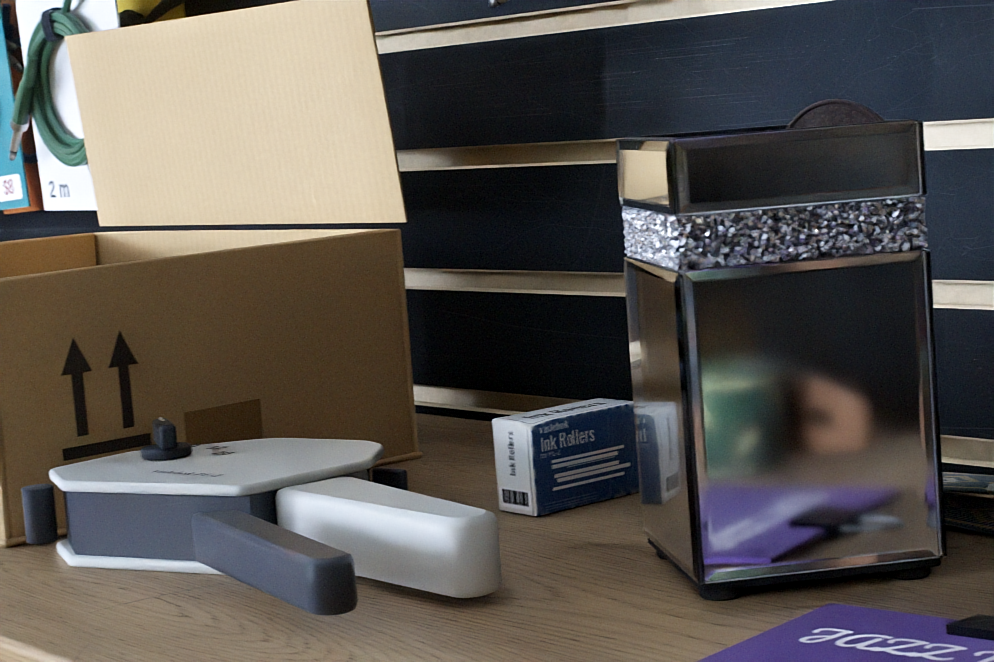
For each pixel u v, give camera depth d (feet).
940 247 3.231
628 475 3.269
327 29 3.781
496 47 4.023
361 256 3.685
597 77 3.805
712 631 2.417
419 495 2.781
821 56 3.373
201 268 3.464
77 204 4.942
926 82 3.211
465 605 2.635
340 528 2.791
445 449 3.862
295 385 3.595
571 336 3.957
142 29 4.267
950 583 2.557
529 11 3.932
